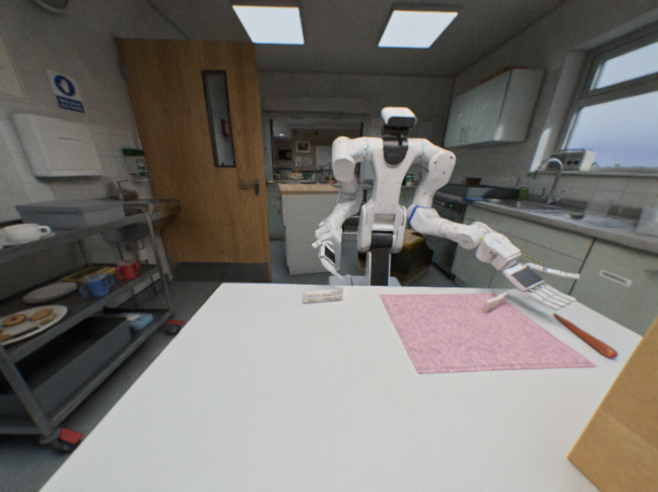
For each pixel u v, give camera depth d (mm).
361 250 1118
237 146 1787
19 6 1069
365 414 412
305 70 3106
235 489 314
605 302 1017
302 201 2122
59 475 324
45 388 852
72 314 945
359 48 2496
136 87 1647
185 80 1634
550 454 360
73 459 341
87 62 1378
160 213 1557
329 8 1874
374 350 557
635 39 1448
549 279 1269
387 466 341
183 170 1847
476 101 2285
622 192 1380
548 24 1862
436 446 367
